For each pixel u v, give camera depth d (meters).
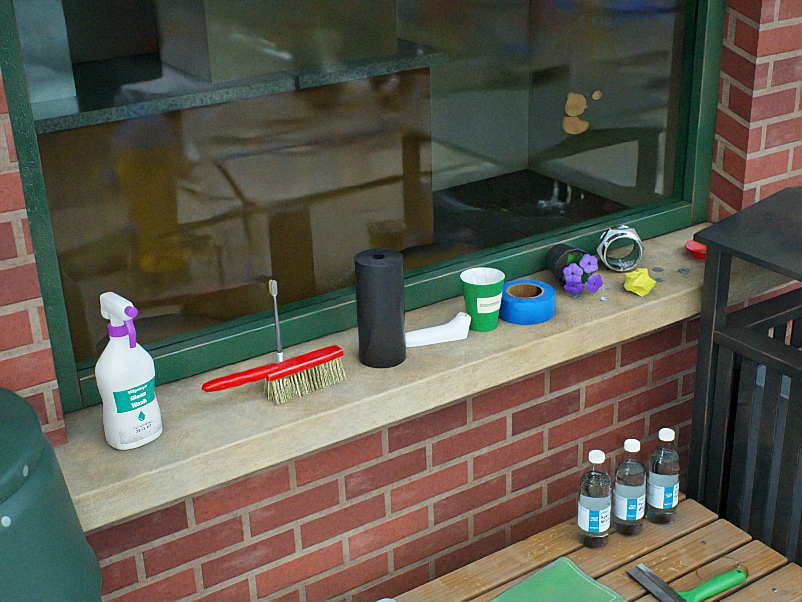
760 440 2.360
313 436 1.972
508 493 2.559
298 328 2.209
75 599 1.523
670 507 2.304
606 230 2.522
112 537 2.013
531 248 2.493
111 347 1.824
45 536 1.462
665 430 2.271
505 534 2.600
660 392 2.743
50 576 1.469
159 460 1.842
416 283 2.337
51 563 1.472
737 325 2.399
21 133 1.789
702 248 2.610
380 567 2.411
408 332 2.204
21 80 1.762
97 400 2.018
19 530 1.415
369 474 2.305
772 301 2.506
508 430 2.490
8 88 1.755
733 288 2.490
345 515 2.306
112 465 1.832
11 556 1.405
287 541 2.243
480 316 2.229
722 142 2.682
